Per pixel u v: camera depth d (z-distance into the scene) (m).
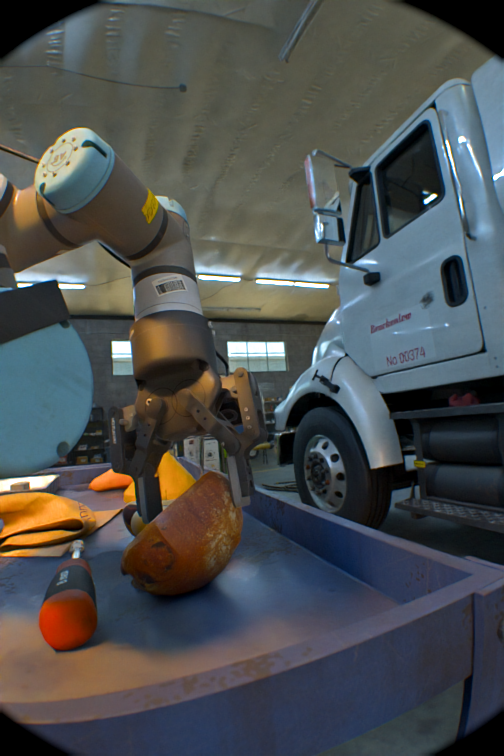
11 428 0.147
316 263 9.402
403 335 2.082
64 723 0.088
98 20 2.817
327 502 2.720
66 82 3.585
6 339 0.148
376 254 2.284
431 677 0.136
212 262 8.868
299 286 10.852
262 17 3.030
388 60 3.579
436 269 1.828
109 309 11.057
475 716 0.137
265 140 5.005
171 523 0.234
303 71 3.778
